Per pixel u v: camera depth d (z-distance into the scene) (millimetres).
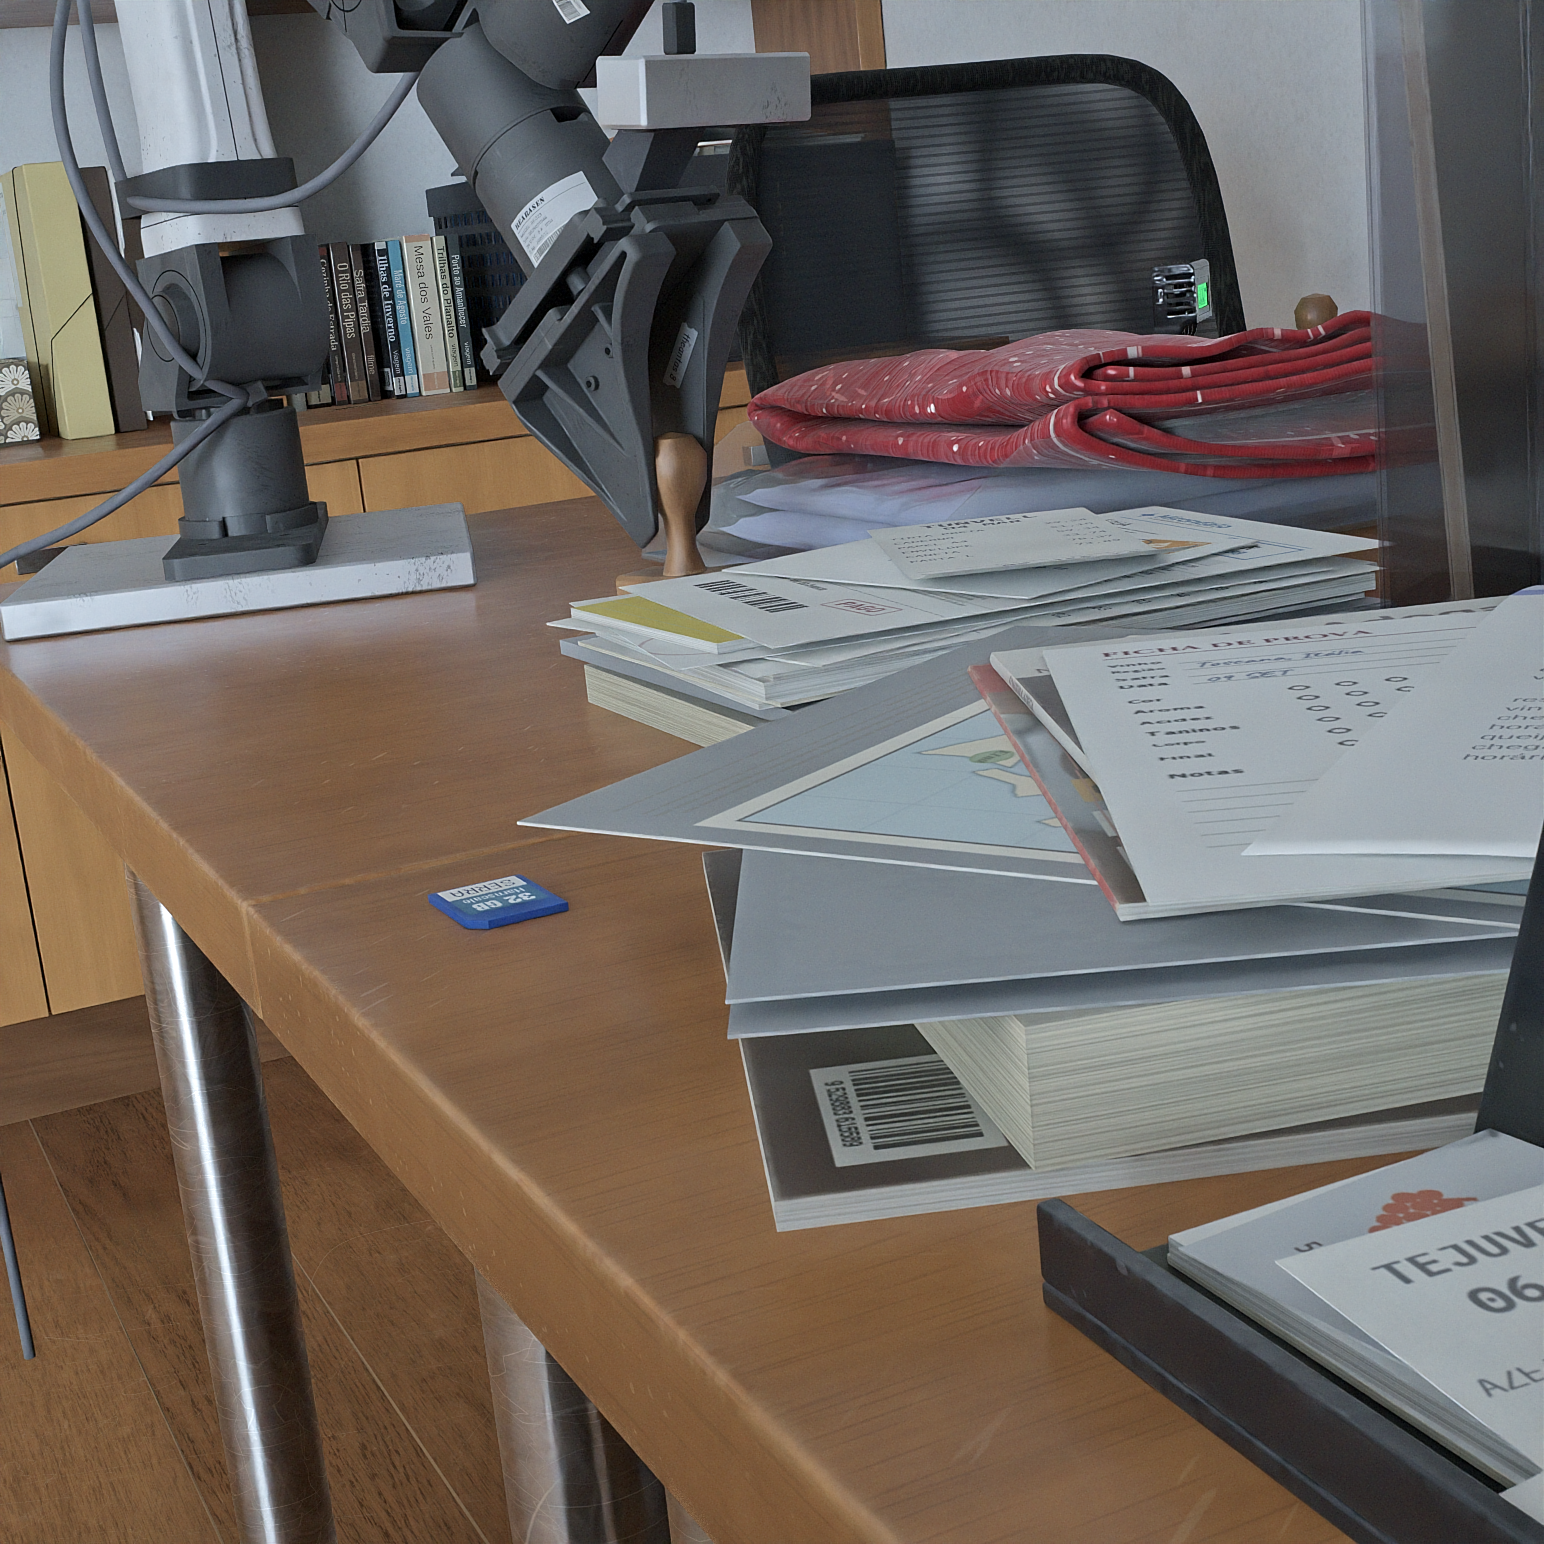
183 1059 1245
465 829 612
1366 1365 276
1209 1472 271
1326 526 985
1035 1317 313
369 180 3000
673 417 905
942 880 405
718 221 861
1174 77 2423
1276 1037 352
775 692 630
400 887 561
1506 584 636
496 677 827
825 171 1834
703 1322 321
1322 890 349
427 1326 1938
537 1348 681
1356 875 354
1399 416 977
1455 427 603
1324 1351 284
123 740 780
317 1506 1325
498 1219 395
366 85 2977
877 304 1854
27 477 2333
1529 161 661
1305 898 369
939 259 1879
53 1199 2291
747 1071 402
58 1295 2070
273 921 543
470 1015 461
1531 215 662
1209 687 496
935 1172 352
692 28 815
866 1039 412
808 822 450
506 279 2822
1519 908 356
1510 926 350
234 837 628
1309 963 356
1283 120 2276
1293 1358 264
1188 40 2389
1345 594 701
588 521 1266
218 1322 1285
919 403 997
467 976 487
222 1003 1244
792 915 393
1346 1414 252
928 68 1866
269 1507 1310
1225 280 1897
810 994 352
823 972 361
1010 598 670
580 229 842
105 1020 2541
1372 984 353
